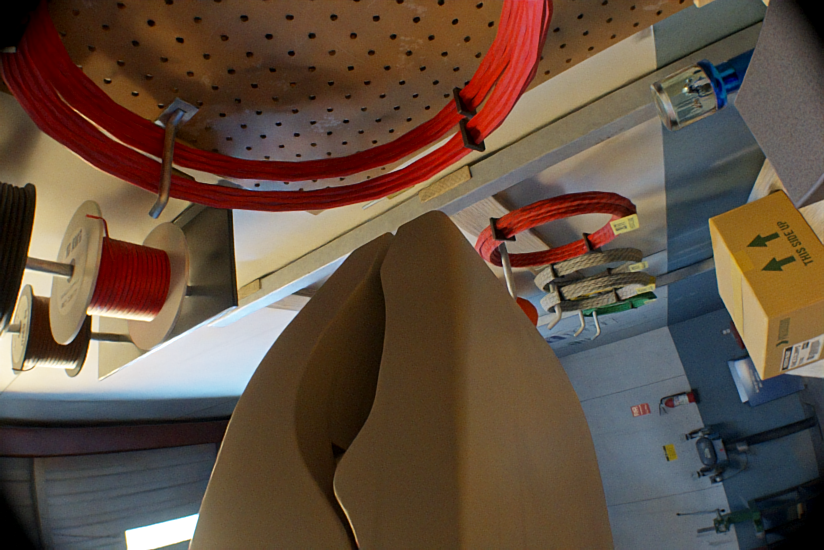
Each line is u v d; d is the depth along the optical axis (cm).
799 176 19.7
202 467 320.2
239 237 66.1
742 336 91.0
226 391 204.5
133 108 35.3
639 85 48.4
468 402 6.0
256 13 30.2
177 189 38.0
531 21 26.2
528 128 55.8
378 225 67.1
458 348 6.6
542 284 101.7
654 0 36.1
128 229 56.5
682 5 37.0
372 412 6.8
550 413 9.1
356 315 10.3
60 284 43.0
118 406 187.0
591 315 168.2
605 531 9.6
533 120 54.3
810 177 18.7
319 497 6.3
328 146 47.2
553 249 83.2
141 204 52.0
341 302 10.2
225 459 8.4
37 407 156.2
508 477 6.2
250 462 7.8
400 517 5.2
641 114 49.2
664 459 417.6
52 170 41.8
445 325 7.1
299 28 32.4
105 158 31.6
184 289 45.0
